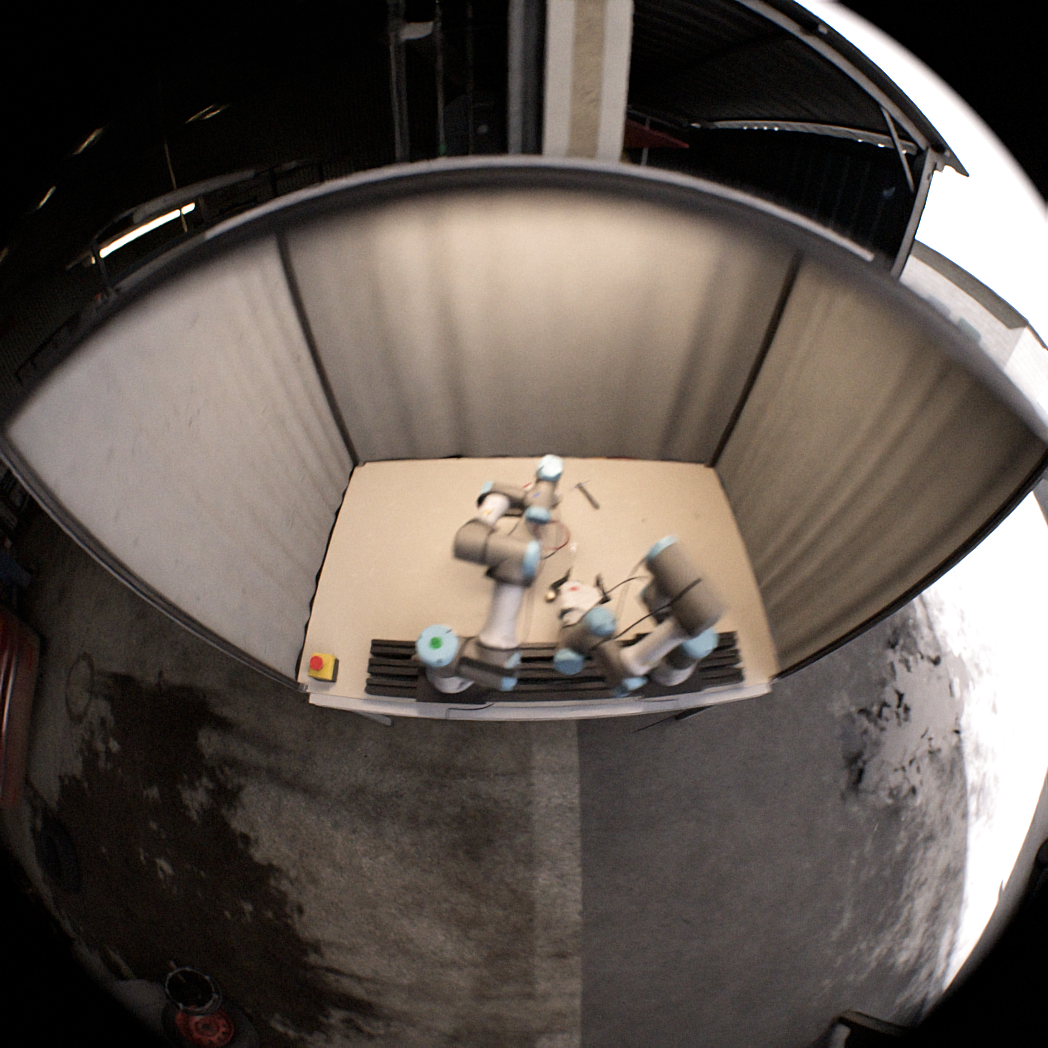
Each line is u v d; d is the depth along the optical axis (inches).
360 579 44.00
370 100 118.15
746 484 46.90
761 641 39.99
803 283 28.05
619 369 43.37
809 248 4.13
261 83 69.52
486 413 49.10
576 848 51.00
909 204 24.05
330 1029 21.43
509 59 16.01
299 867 44.33
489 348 41.00
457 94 126.08
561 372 44.11
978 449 12.28
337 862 46.41
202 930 28.17
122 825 35.80
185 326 17.73
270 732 58.88
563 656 30.26
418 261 31.39
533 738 62.39
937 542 17.08
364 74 97.37
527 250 30.93
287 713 61.59
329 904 40.99
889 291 4.20
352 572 44.51
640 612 42.38
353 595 42.77
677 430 51.69
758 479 44.41
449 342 40.07
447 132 30.03
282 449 35.06
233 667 65.42
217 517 25.20
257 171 140.03
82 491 11.02
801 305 29.71
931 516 17.61
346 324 36.52
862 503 25.83
